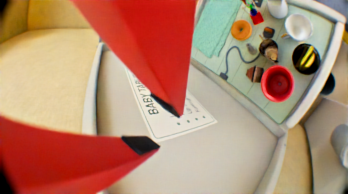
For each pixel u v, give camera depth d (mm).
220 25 488
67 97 201
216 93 490
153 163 162
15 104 88
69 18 744
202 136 251
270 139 318
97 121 185
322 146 216
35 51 267
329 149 158
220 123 315
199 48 614
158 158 173
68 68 287
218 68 531
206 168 181
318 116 419
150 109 271
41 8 433
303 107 222
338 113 198
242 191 146
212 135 263
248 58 405
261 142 291
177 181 147
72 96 211
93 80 220
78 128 161
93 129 135
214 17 511
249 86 411
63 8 629
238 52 439
